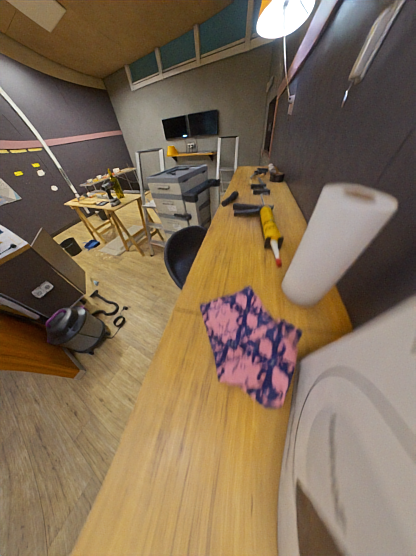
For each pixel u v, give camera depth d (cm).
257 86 200.5
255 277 37.3
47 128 231.8
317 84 47.8
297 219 56.8
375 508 6.6
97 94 275.7
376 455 6.9
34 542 62.4
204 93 233.2
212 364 24.5
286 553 11.0
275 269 38.7
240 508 13.3
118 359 119.2
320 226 19.5
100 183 356.9
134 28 176.6
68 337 97.4
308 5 60.1
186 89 237.7
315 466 10.5
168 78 233.8
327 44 43.4
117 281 184.7
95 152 318.5
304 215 58.5
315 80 49.7
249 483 14.5
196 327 29.3
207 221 135.0
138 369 113.4
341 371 12.2
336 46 38.0
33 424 87.0
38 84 212.5
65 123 250.0
